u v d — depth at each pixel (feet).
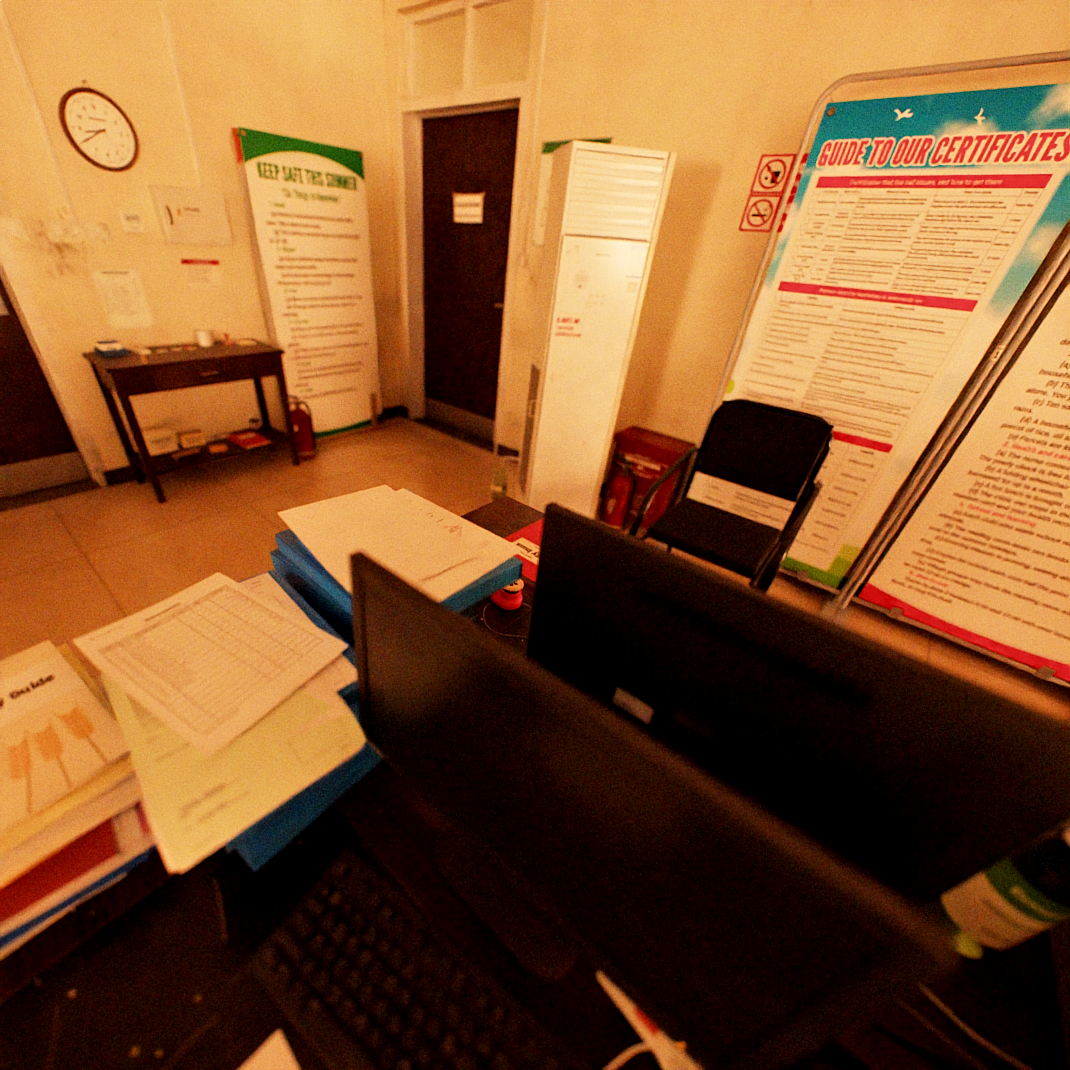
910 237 5.487
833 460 6.825
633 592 1.702
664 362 8.373
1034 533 5.733
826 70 5.765
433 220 11.149
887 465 6.431
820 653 1.384
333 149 9.447
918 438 6.109
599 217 6.267
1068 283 5.180
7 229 7.010
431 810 2.103
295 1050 1.466
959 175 5.073
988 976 1.733
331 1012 1.491
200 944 1.665
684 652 1.637
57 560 7.311
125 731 1.736
